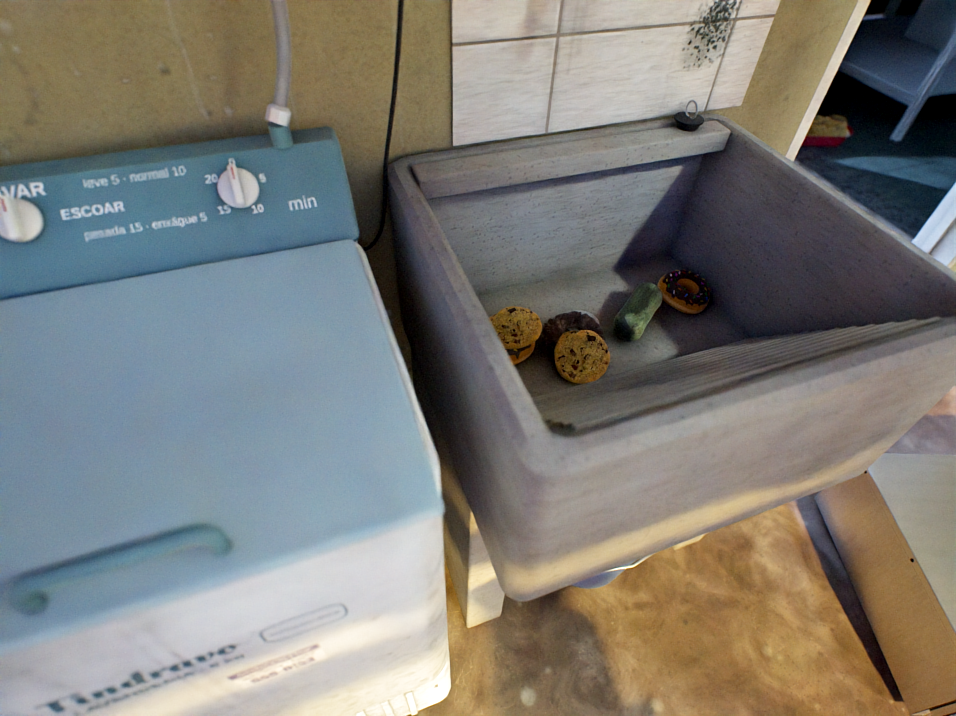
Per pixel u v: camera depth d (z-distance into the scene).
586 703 1.076
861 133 2.862
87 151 0.661
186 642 0.455
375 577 0.494
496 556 0.666
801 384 0.520
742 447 0.557
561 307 0.999
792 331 0.864
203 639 0.462
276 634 0.506
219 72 0.650
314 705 0.713
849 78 3.387
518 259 0.982
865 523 1.195
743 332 0.966
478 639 1.149
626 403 0.550
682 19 0.800
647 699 1.084
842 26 0.914
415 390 1.045
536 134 0.857
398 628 0.614
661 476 0.536
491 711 1.062
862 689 1.108
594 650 1.141
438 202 0.840
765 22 0.851
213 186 0.621
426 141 0.802
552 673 1.110
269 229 0.642
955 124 2.976
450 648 1.135
